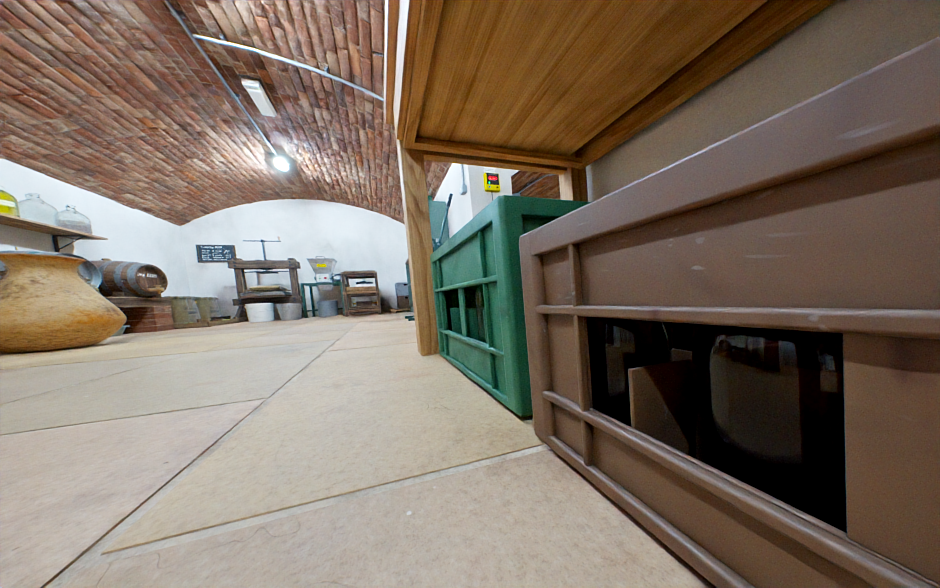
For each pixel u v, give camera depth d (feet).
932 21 1.128
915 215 0.236
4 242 6.169
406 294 13.549
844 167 0.268
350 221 13.966
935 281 0.230
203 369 2.279
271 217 12.898
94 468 0.865
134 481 0.786
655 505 0.506
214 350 3.395
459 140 2.325
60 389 1.873
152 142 7.659
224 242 12.358
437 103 1.873
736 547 0.389
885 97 0.230
